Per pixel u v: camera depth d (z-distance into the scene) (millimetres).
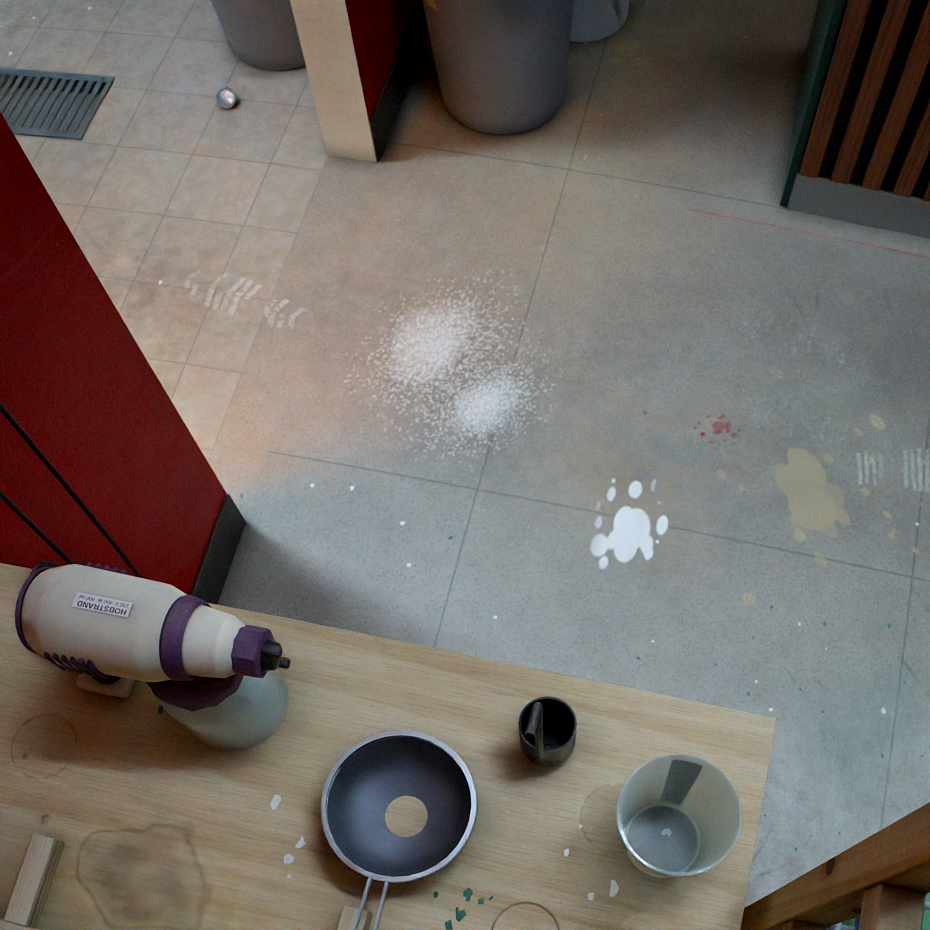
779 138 2158
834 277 2053
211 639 759
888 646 1830
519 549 1878
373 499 1905
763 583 1862
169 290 2038
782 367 1990
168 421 1513
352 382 1976
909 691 1807
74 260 1177
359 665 963
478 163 2131
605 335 2007
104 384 1314
